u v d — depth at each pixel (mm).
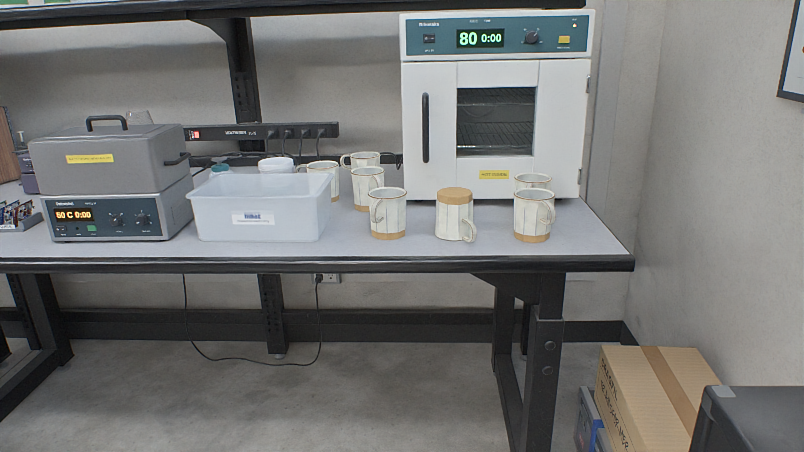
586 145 1813
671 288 1637
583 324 2063
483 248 1054
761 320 1180
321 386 1888
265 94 1805
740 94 1253
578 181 1232
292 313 1964
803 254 1041
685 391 1231
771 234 1144
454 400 1797
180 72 1792
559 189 1248
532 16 1116
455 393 1831
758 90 1182
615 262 995
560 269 1005
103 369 2009
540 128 1198
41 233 1206
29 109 1864
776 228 1126
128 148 1051
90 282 2112
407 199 1312
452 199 1065
